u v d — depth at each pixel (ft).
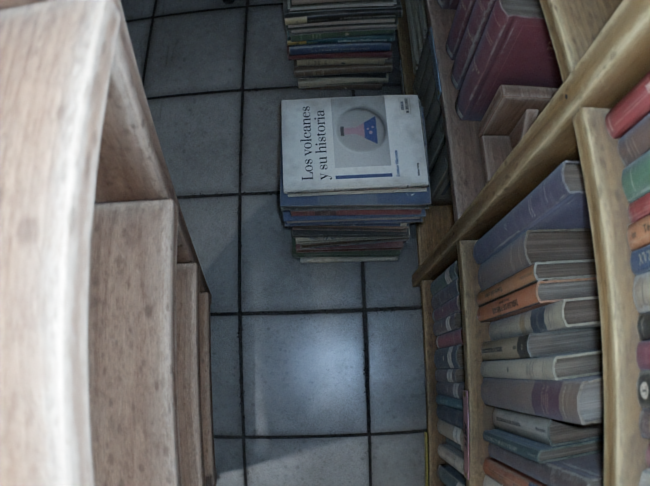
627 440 1.022
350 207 2.776
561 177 1.487
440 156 3.213
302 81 4.207
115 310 1.396
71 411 0.496
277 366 3.913
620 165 1.160
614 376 1.066
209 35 4.552
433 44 2.837
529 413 1.800
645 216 1.065
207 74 4.456
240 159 4.273
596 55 1.042
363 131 2.635
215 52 4.507
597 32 1.249
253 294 4.033
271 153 4.282
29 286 0.508
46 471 0.464
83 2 0.589
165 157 4.285
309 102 2.669
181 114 4.371
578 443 1.665
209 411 3.051
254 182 4.228
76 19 0.583
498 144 2.628
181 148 4.301
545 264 1.768
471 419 2.395
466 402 2.422
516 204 2.014
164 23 4.597
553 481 1.553
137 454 1.308
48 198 0.529
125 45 0.804
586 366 1.581
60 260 0.516
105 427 1.323
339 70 4.032
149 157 1.186
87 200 0.576
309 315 3.996
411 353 3.928
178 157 4.283
